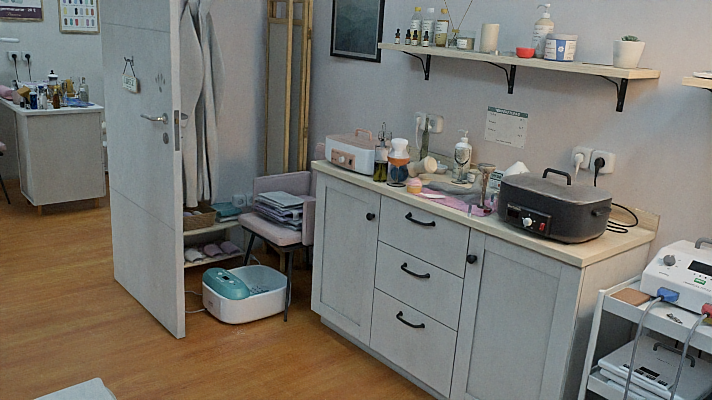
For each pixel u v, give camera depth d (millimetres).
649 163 2183
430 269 2431
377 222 2634
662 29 2085
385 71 3138
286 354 2857
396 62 3069
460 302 2334
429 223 2369
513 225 2154
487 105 2684
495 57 2355
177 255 2796
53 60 5297
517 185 2073
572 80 2363
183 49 3349
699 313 1820
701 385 1843
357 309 2840
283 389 2592
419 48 2644
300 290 3521
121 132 3089
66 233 4139
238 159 3832
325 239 2953
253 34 3675
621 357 1972
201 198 3737
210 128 3496
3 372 2581
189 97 3403
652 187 2187
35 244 3924
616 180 2285
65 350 2772
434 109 2921
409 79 3018
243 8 3589
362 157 2656
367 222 2697
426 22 2769
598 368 1965
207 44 3410
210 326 3062
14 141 5203
